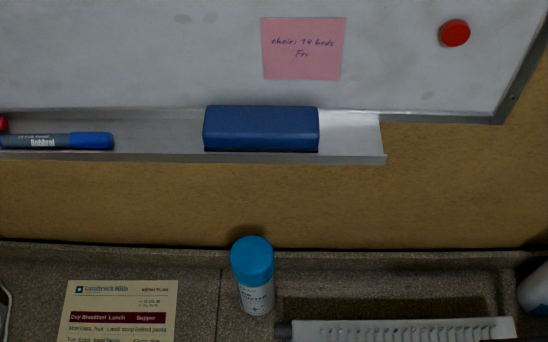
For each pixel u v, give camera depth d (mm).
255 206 685
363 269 811
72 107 488
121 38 408
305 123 447
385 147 556
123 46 416
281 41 408
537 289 711
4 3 371
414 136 537
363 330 656
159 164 597
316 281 807
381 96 466
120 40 410
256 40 409
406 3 370
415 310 771
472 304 774
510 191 637
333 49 415
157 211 706
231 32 402
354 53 419
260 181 627
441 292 790
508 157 567
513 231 746
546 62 430
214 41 411
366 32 398
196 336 747
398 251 815
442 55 417
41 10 379
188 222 734
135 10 382
